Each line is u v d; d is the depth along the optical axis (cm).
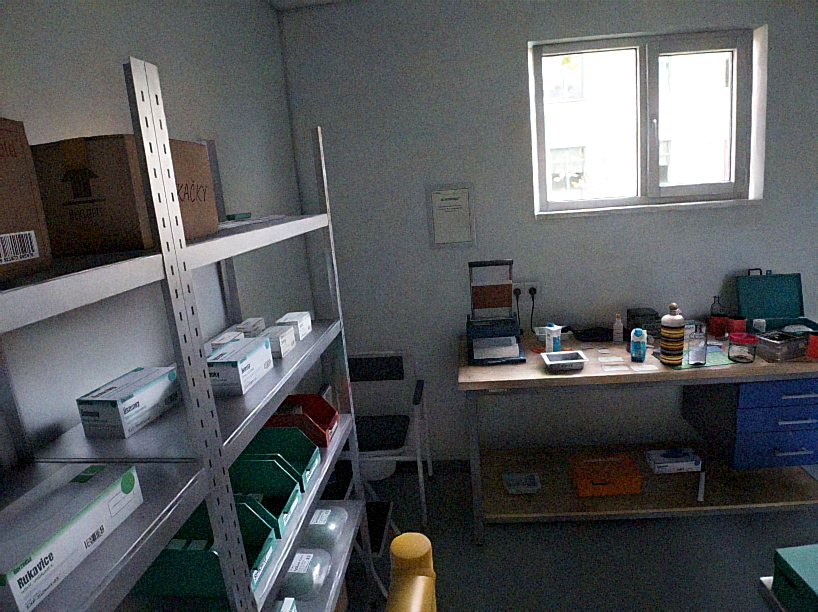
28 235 62.6
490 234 275.7
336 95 266.4
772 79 244.0
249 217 167.3
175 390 116.5
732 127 258.7
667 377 211.8
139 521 72.9
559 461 279.0
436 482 301.0
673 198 269.3
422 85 261.2
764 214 259.4
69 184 85.0
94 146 83.2
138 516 74.2
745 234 262.7
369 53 260.0
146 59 144.8
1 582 53.9
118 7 132.4
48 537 59.8
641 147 264.9
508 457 288.1
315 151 172.8
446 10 251.7
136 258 73.0
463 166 268.8
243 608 94.7
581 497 245.4
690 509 229.2
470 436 229.8
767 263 265.0
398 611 82.2
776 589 103.9
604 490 243.9
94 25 122.9
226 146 194.9
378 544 217.7
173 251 80.2
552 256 275.3
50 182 85.2
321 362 302.3
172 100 158.2
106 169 83.9
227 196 193.8
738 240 263.8
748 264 266.1
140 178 86.3
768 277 249.5
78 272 61.4
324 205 176.8
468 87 259.4
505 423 300.3
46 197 85.9
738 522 239.9
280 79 259.3
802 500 223.6
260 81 232.2
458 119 263.5
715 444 238.9
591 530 246.8
